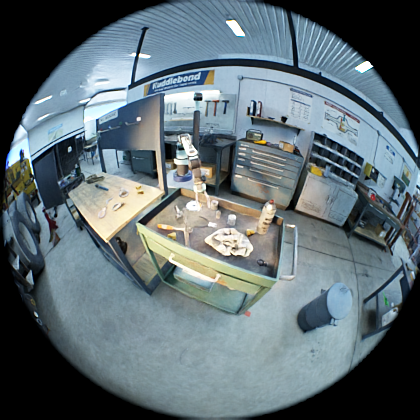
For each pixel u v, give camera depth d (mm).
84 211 656
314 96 1372
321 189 1828
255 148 1955
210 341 783
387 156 899
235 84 1864
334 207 1835
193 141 1034
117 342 556
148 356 549
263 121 2118
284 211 2312
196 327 889
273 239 717
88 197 785
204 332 855
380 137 854
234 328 893
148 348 623
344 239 1745
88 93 4676
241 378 433
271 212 653
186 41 2467
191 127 2728
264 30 1206
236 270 514
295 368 395
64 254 1088
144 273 1147
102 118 788
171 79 2126
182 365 545
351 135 1361
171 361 562
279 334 790
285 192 2111
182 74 1993
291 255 1561
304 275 1308
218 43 2775
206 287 1000
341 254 1488
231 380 421
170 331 821
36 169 1067
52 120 3774
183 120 2668
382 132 746
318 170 1744
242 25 1166
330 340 516
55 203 1844
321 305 664
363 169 1511
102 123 821
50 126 3914
